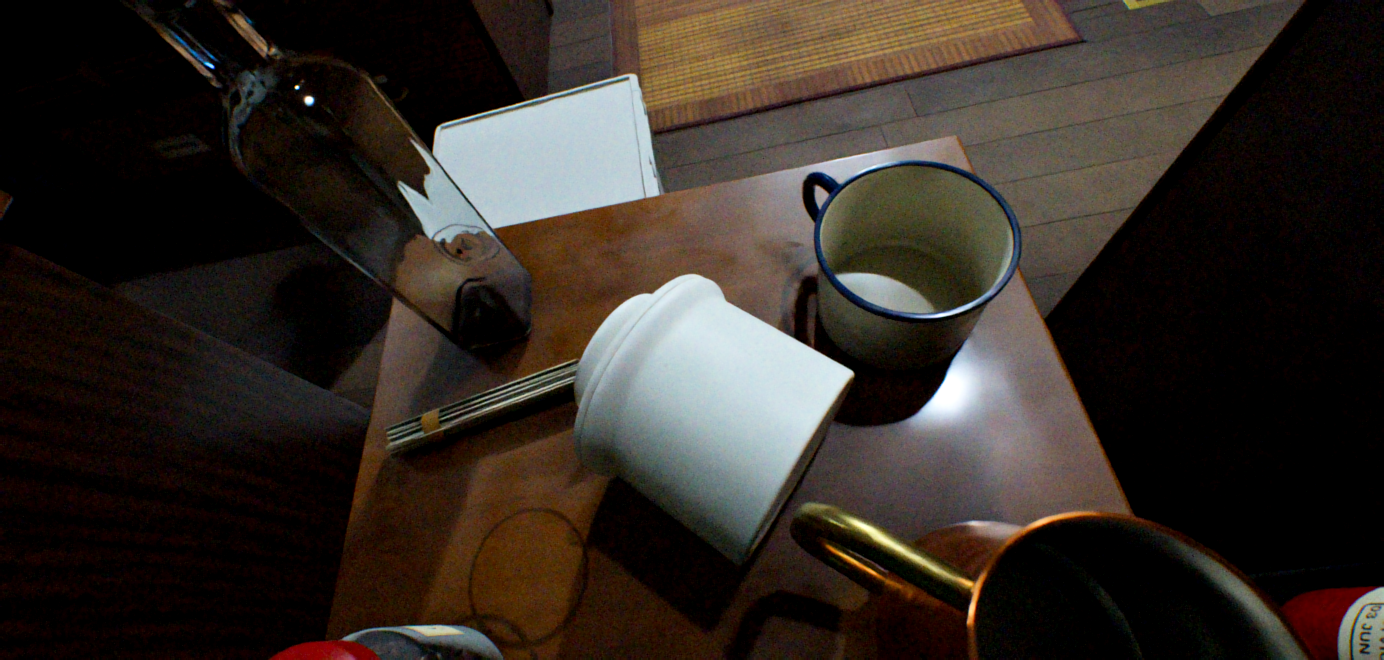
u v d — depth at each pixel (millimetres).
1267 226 497
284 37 1291
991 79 1388
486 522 343
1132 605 206
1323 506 489
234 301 1545
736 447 227
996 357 329
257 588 528
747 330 259
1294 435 505
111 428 433
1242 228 522
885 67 1471
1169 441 666
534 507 342
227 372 535
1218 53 1291
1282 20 1299
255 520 538
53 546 387
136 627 428
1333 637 301
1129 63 1328
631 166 903
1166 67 1301
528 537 334
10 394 379
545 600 315
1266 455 537
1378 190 407
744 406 231
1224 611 152
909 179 319
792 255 390
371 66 1373
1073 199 1188
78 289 427
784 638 284
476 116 1033
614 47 1740
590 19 1844
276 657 224
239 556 516
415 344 419
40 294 404
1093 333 780
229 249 1654
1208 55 1294
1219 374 577
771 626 287
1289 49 453
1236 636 151
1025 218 1189
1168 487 681
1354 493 461
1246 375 545
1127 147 1222
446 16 1285
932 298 349
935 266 359
